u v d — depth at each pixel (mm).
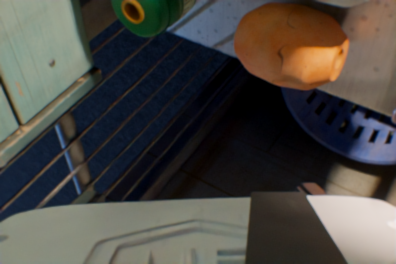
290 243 70
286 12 497
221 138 1561
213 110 1536
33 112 648
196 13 638
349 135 1426
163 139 1563
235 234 91
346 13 516
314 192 167
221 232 92
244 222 97
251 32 508
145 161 1503
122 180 1455
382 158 1337
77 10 642
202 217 101
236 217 100
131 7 552
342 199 113
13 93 603
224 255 82
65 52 655
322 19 487
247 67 533
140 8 529
